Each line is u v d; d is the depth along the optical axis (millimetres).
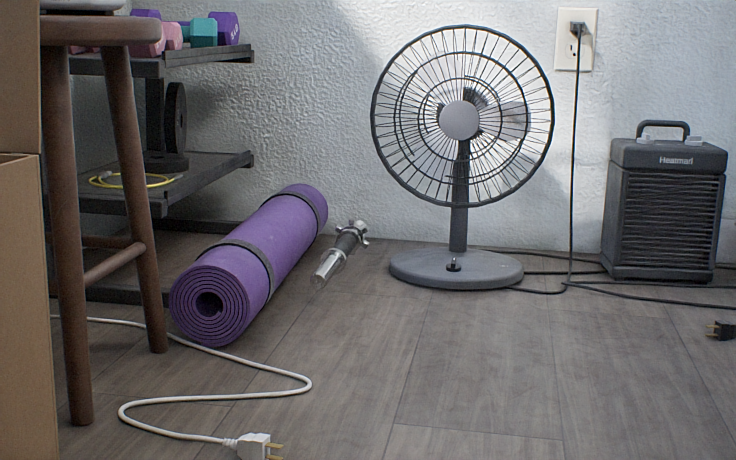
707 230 1512
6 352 727
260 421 974
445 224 1767
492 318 1336
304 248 1518
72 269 926
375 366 1138
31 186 753
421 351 1194
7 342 727
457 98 1414
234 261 1187
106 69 1045
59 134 906
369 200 1781
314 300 1391
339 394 1050
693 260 1524
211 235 1770
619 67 1651
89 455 888
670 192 1501
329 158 1775
